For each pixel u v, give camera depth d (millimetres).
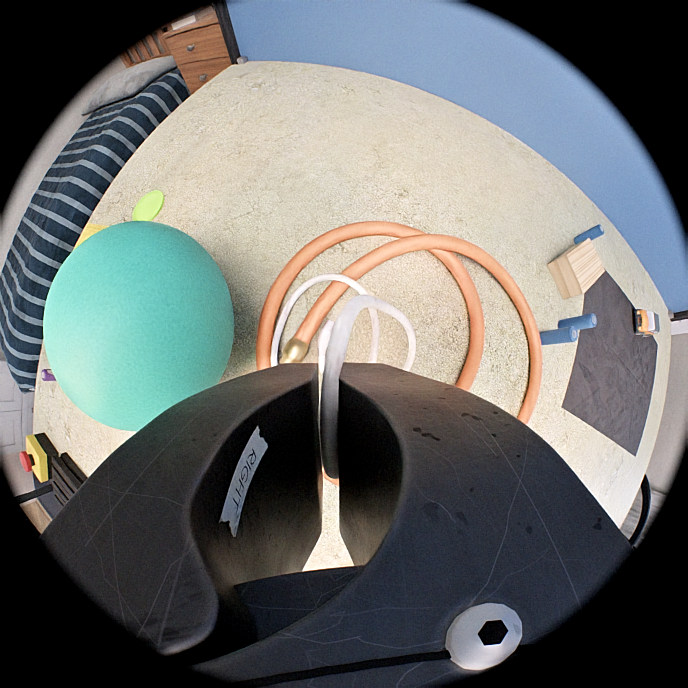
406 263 276
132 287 108
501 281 263
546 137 260
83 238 269
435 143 296
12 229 504
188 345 139
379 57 265
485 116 303
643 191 172
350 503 64
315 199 281
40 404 243
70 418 246
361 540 58
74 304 88
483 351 270
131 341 109
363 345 267
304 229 277
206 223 276
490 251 281
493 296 276
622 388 271
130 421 126
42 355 252
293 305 269
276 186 282
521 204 291
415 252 278
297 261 256
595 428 264
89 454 243
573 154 248
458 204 286
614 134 140
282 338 266
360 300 112
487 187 291
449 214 284
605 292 285
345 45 253
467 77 238
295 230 277
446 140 298
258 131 292
